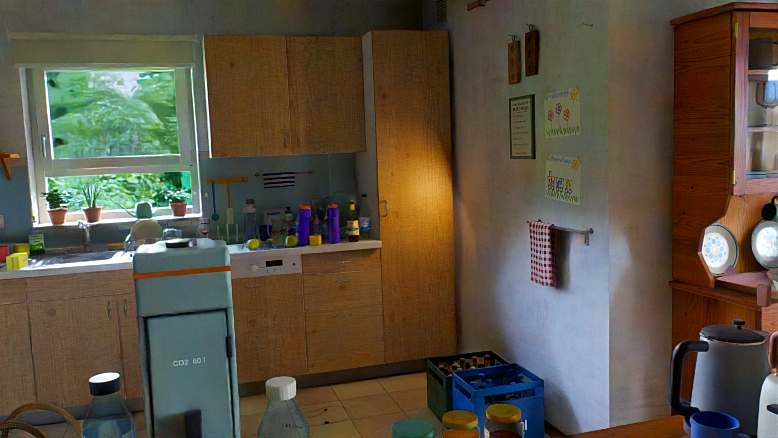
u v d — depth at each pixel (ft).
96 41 13.120
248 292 12.633
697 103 8.474
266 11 14.100
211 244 3.107
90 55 13.111
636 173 8.909
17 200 12.996
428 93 13.338
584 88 9.180
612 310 8.997
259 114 13.126
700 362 4.388
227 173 14.137
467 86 12.978
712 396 4.277
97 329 11.893
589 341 9.482
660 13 8.790
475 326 13.394
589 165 9.189
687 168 8.722
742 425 4.177
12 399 11.584
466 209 13.434
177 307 2.966
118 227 13.600
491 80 11.945
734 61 7.876
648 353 9.240
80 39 12.955
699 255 8.636
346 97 13.613
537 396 10.396
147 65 13.423
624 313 9.059
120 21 13.278
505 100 11.474
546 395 10.786
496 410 4.132
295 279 12.881
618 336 9.065
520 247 11.307
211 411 3.060
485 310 12.871
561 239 10.022
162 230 13.150
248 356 12.746
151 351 2.957
